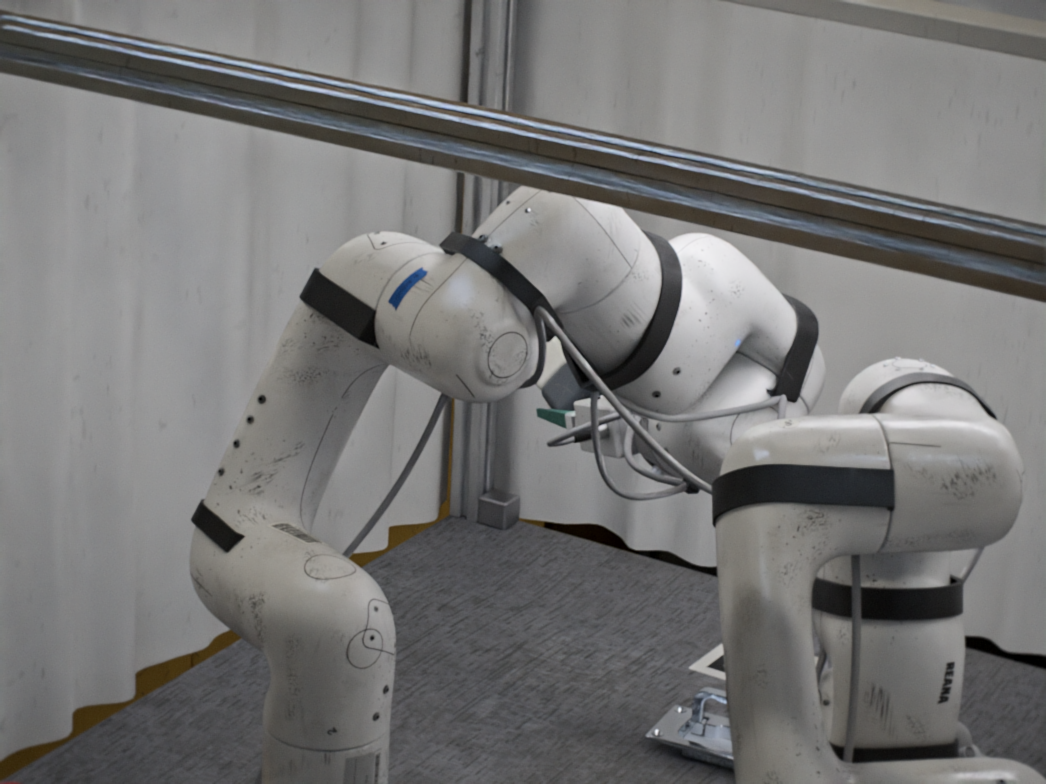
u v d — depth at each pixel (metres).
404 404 2.547
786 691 1.496
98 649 2.216
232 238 2.231
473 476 2.587
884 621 1.645
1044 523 2.350
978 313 2.319
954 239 1.343
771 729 1.494
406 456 2.567
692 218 1.416
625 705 2.274
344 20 2.297
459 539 2.566
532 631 2.394
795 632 1.507
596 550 2.557
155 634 2.294
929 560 1.669
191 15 2.131
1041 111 2.243
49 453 2.091
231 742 2.185
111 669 2.225
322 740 1.725
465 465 2.597
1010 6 2.226
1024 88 2.243
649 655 2.361
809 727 1.494
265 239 2.298
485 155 1.476
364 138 1.509
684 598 2.469
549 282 1.709
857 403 1.643
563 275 1.712
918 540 1.560
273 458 1.792
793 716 1.492
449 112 1.484
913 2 1.711
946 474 1.547
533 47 2.465
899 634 1.640
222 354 2.259
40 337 2.056
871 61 2.312
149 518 2.253
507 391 1.717
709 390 1.863
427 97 1.510
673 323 1.771
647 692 2.297
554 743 2.208
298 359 1.786
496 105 2.456
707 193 1.415
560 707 2.266
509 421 2.598
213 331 2.239
